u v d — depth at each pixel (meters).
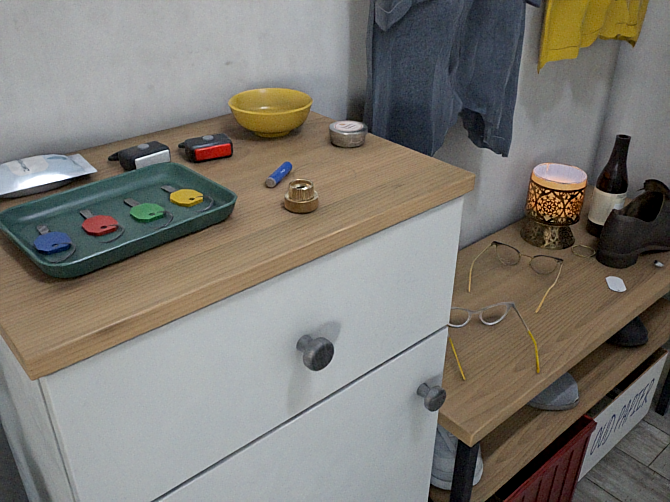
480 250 1.250
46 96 0.640
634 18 1.172
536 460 1.371
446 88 0.874
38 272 0.473
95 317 0.425
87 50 0.649
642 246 1.193
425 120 0.878
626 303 1.097
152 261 0.487
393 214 0.570
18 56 0.609
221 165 0.648
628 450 1.461
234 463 0.566
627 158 1.450
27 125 0.639
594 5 1.081
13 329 0.414
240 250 0.502
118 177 0.582
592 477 1.395
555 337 1.015
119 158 0.633
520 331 1.028
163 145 0.643
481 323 1.046
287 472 0.626
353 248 0.559
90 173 0.629
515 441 1.081
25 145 0.645
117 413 0.457
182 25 0.706
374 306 0.614
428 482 0.852
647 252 1.245
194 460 0.530
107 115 0.689
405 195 0.589
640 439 1.489
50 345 0.400
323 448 0.652
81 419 0.438
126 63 0.681
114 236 0.512
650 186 1.207
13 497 0.801
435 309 0.691
